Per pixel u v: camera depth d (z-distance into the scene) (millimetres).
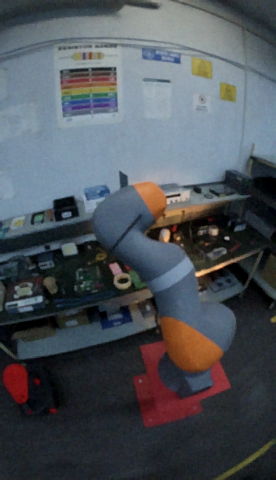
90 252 1448
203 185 1655
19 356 1221
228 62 1043
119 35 781
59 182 1233
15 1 326
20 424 873
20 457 617
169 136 1308
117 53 859
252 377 1181
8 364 1309
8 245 1325
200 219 1815
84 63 844
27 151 1041
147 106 1133
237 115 1358
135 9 666
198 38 885
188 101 1187
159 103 1142
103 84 964
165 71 1012
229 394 1106
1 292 1059
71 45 743
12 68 702
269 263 1741
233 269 2273
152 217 498
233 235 1583
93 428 951
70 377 1297
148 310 1615
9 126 907
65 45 731
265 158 1480
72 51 771
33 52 688
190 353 421
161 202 502
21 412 875
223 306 518
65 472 600
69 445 808
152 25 772
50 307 1042
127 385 1261
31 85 818
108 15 664
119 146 1239
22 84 791
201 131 1357
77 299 1093
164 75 1029
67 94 931
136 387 1234
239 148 1558
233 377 1222
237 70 1102
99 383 1271
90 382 1274
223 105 1272
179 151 1401
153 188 500
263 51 1001
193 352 420
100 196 1192
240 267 2292
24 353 1251
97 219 478
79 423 975
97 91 980
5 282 1191
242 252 1392
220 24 810
